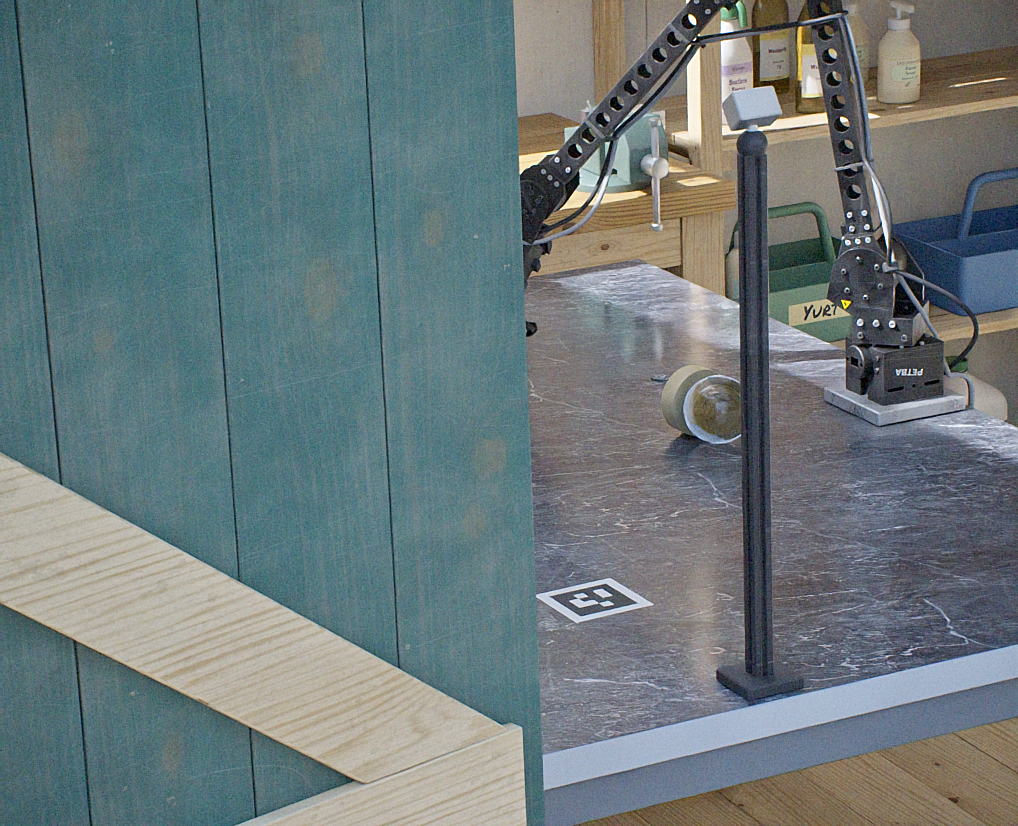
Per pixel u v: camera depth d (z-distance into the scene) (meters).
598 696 2.765
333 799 2.026
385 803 2.057
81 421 1.845
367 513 2.009
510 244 2.039
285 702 1.981
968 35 5.260
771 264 5.138
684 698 2.753
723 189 4.408
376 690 2.031
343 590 2.010
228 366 1.908
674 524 3.201
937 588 2.993
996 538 3.123
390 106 1.947
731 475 3.347
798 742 2.778
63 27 1.777
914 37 4.866
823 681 2.779
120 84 1.811
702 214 4.439
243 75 1.867
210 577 1.918
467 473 2.059
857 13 5.016
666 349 3.829
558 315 4.002
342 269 1.950
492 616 2.103
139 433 1.874
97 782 1.912
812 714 2.763
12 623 1.844
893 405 3.510
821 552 3.103
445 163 1.987
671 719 2.709
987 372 5.474
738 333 3.885
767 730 2.746
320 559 1.991
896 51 4.848
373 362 1.984
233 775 1.983
